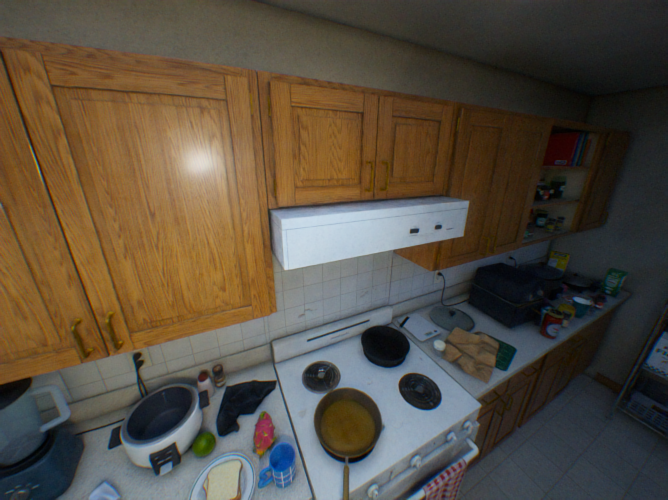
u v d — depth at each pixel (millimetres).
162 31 742
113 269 609
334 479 782
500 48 1152
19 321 550
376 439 851
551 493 1414
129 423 805
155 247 632
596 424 1793
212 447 837
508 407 1420
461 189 1099
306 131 718
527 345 1359
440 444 956
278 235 693
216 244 698
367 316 1440
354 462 828
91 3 659
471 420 1028
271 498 735
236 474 764
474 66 1322
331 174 793
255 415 982
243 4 810
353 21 942
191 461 825
